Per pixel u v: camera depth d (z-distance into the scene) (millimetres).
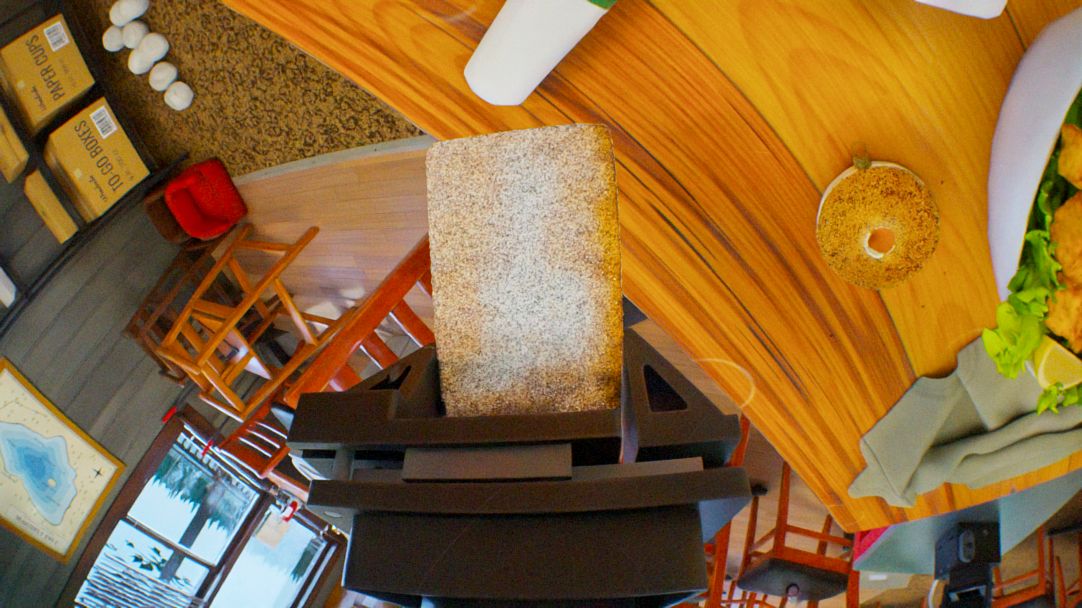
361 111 1165
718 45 164
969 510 328
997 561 274
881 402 264
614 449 101
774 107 173
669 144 220
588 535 87
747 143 195
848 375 266
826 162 177
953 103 106
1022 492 249
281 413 2317
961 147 118
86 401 1726
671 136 215
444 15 211
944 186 138
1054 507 213
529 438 100
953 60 92
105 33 1085
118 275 1821
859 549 577
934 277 176
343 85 1111
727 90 180
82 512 1685
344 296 2005
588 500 88
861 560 549
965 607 270
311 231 1664
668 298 305
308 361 2835
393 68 252
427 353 151
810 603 1376
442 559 90
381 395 116
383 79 262
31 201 1226
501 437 101
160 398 2137
